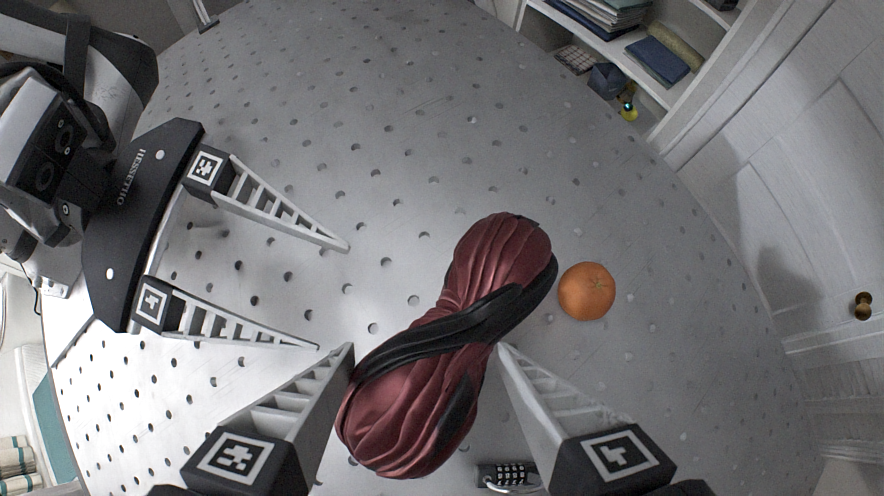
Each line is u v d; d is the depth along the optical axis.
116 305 0.102
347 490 0.256
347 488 0.256
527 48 0.495
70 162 0.071
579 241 0.365
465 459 0.276
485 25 0.515
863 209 0.266
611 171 0.406
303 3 0.545
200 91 0.442
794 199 0.455
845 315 0.360
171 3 0.882
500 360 0.146
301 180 0.378
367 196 0.373
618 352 0.319
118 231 0.109
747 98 0.461
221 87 0.443
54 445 0.649
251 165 0.384
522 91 0.450
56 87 0.112
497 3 1.062
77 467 0.182
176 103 0.433
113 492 0.186
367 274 0.340
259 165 0.384
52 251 0.233
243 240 0.346
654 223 0.381
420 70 0.456
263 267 0.336
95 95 0.132
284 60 0.465
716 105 0.542
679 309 0.339
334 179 0.380
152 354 0.283
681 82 0.803
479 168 0.394
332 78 0.445
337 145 0.398
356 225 0.359
